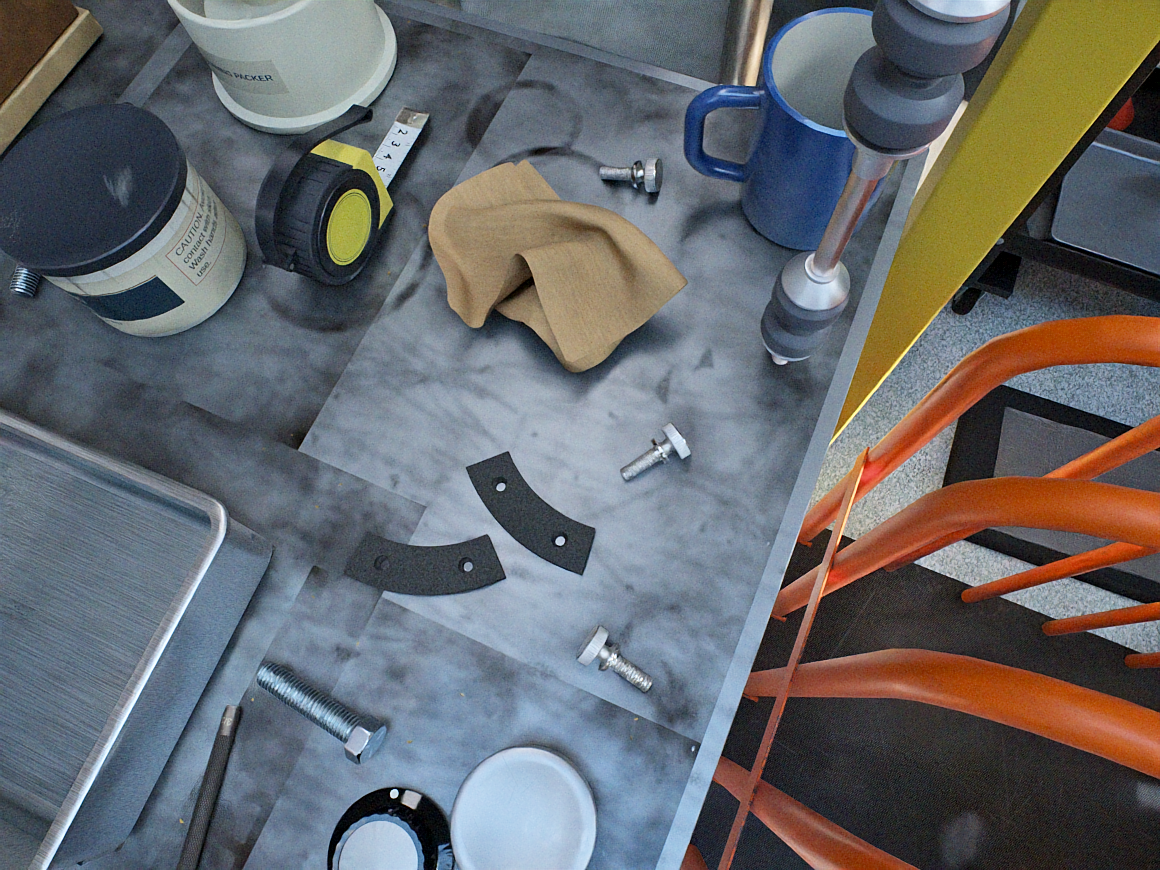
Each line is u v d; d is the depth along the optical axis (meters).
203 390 0.402
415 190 0.441
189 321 0.408
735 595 0.352
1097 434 1.149
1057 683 0.402
